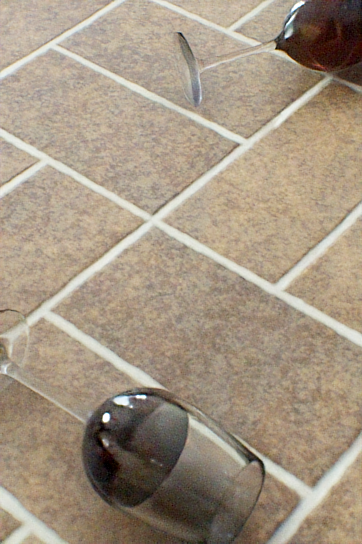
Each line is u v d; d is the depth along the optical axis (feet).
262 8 3.516
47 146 3.030
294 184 2.864
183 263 2.660
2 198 2.872
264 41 3.375
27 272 2.660
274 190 2.849
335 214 2.769
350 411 2.305
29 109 3.162
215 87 3.206
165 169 2.934
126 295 2.587
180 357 2.435
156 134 3.051
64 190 2.886
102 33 3.448
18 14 3.549
